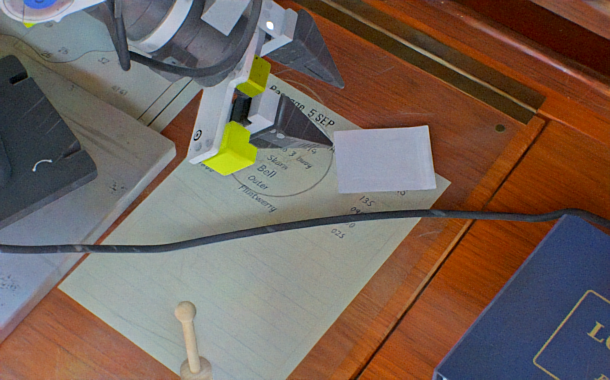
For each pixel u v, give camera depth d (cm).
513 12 99.4
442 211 88.0
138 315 84.3
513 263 86.6
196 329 83.7
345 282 85.7
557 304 82.9
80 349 82.9
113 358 82.6
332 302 84.9
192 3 79.1
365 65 96.4
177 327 83.8
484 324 82.1
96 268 86.3
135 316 84.3
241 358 82.5
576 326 82.0
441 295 85.2
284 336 83.4
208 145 79.3
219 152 79.2
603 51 97.2
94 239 86.8
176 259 86.7
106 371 82.0
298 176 90.6
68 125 90.9
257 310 84.5
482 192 89.9
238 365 82.2
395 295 85.2
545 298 83.1
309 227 88.2
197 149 80.0
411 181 90.0
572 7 76.9
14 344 83.1
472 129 93.0
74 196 87.5
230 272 86.2
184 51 79.7
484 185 90.2
